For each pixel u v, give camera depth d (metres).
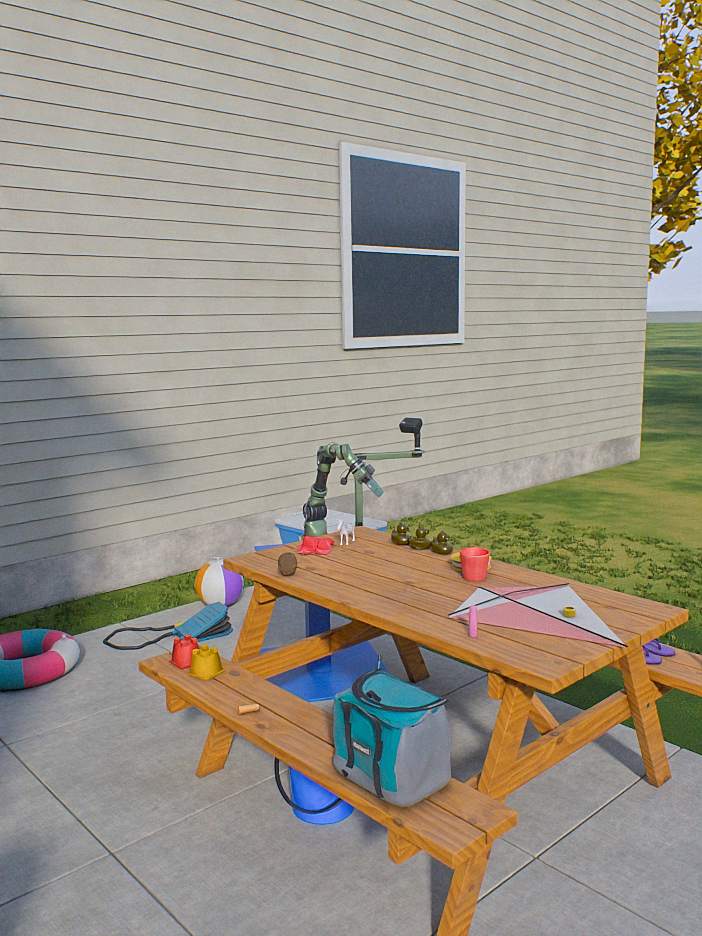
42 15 4.420
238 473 5.646
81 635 4.395
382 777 2.054
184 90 5.028
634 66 8.302
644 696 2.735
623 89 8.218
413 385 6.707
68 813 2.807
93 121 4.673
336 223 5.955
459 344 7.023
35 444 4.679
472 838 1.937
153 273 5.035
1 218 4.405
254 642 3.096
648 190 8.769
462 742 3.229
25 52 4.380
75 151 4.629
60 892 2.419
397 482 6.712
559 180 7.686
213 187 5.246
